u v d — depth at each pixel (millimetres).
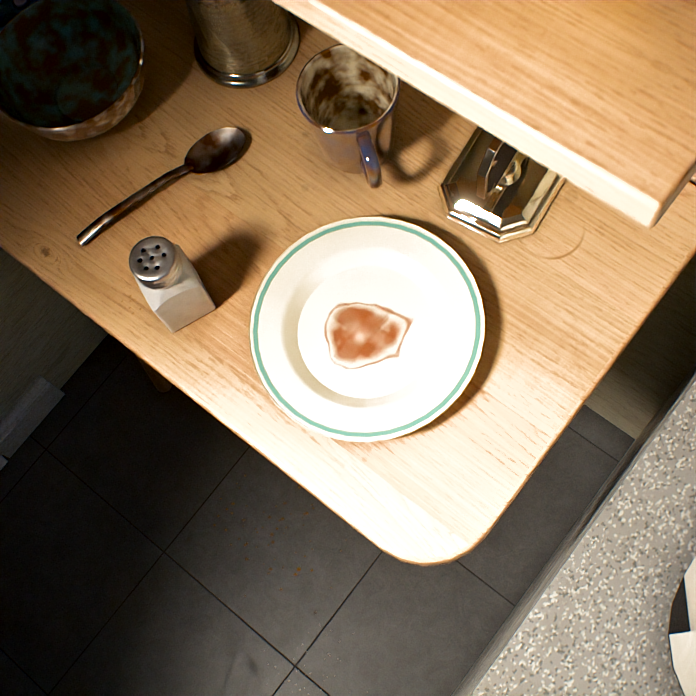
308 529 1670
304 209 863
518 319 805
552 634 712
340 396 795
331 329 818
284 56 907
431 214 846
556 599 720
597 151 405
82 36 930
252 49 874
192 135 903
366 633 1602
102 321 853
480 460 771
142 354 839
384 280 826
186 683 1612
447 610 1598
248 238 861
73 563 1702
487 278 820
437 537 756
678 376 1310
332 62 820
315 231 834
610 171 402
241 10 828
